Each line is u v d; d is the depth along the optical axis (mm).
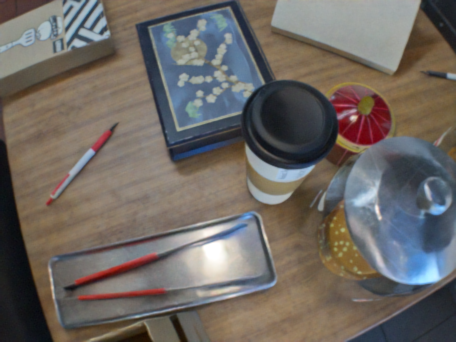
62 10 513
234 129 440
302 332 405
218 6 501
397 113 499
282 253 437
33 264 429
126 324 408
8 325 351
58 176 468
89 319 406
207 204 456
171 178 467
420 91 513
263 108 311
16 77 487
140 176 468
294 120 308
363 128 418
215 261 431
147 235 432
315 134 303
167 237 440
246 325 409
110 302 413
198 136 434
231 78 459
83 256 431
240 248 436
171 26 488
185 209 454
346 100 430
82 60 521
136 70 521
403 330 1230
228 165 473
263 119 308
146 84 513
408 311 1254
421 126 493
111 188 463
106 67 524
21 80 499
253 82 457
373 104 403
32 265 428
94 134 488
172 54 472
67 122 494
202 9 499
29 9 1755
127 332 243
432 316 1243
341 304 415
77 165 464
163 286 421
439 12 534
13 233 462
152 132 488
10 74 475
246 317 412
